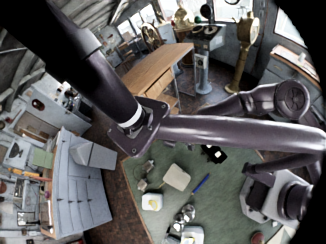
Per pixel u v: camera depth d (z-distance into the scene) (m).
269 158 0.583
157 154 0.518
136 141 0.080
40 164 0.742
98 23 2.067
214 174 0.341
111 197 1.359
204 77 1.257
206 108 0.185
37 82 1.812
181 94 1.706
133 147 0.078
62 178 0.885
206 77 1.252
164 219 0.337
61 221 0.524
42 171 1.093
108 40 3.645
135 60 3.904
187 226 0.275
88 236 1.050
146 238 0.832
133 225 0.995
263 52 0.532
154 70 0.733
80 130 2.606
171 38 1.305
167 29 1.148
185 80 1.834
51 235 0.373
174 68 1.925
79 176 1.150
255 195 0.158
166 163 0.472
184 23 1.106
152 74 0.712
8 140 0.708
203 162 0.390
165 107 0.082
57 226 0.441
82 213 0.802
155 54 0.930
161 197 0.380
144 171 0.504
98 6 0.966
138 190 0.464
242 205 0.205
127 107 0.064
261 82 0.623
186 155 0.444
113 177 1.533
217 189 0.304
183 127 0.068
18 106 1.071
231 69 1.363
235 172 0.294
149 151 0.549
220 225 0.217
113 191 1.401
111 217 1.113
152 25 0.983
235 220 0.195
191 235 0.223
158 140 0.556
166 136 0.078
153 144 0.558
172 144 0.357
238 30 0.435
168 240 0.251
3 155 0.538
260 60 0.665
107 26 3.036
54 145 1.137
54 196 0.636
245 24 0.318
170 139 0.079
